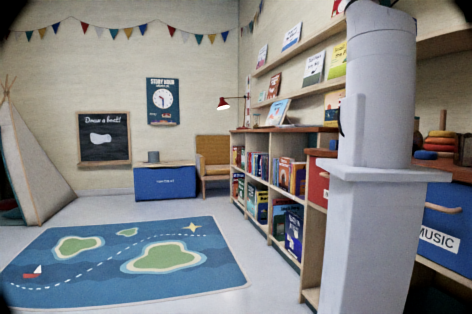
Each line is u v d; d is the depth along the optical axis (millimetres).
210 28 3277
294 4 1886
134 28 2987
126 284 1297
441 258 504
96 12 2811
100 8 2817
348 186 304
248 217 2338
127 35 2956
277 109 1947
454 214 478
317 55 1626
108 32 2899
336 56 1420
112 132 3096
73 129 2952
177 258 1610
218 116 3497
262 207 2048
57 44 2731
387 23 260
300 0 1794
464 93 764
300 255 1380
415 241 292
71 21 2735
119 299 1165
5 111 2141
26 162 2203
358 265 302
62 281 1264
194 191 3115
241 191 2497
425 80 917
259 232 2060
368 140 291
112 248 1714
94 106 2991
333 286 346
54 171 2707
